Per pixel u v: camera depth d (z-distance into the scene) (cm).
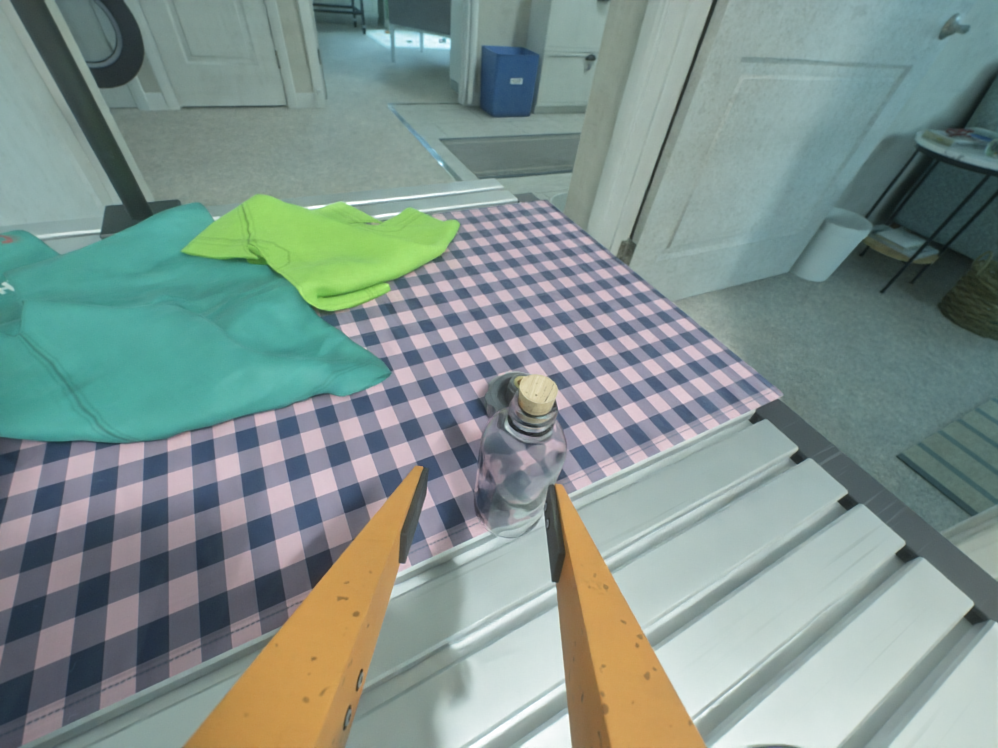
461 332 33.6
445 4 373.2
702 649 19.9
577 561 10.8
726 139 123.4
